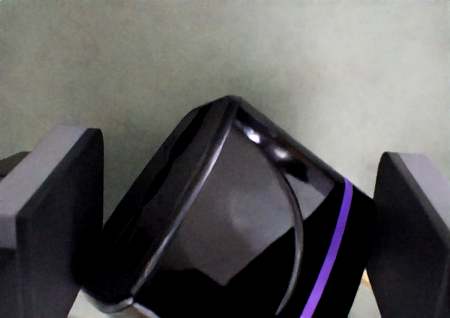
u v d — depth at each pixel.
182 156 0.094
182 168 0.090
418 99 0.125
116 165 0.112
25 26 0.104
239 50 0.114
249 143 0.090
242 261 0.083
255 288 0.083
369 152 0.124
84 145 0.090
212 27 0.112
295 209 0.090
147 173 0.107
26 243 0.068
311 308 0.086
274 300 0.084
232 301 0.081
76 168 0.086
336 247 0.091
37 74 0.106
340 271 0.090
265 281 0.084
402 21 0.121
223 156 0.087
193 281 0.079
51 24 0.105
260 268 0.085
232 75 0.114
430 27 0.123
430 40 0.123
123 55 0.109
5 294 0.066
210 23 0.112
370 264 0.103
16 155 0.096
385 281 0.093
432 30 0.123
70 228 0.086
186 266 0.079
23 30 0.104
